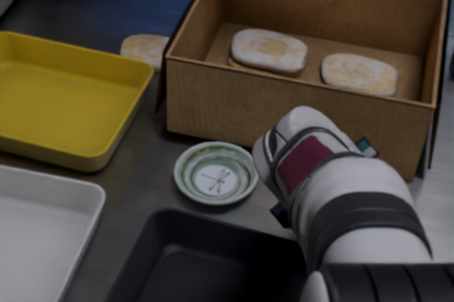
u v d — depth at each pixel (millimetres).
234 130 842
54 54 957
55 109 918
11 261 753
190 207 813
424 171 858
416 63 988
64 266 749
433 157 875
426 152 881
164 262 755
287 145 474
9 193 806
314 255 298
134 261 715
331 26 1003
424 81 932
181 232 763
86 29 1045
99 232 786
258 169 514
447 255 772
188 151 843
